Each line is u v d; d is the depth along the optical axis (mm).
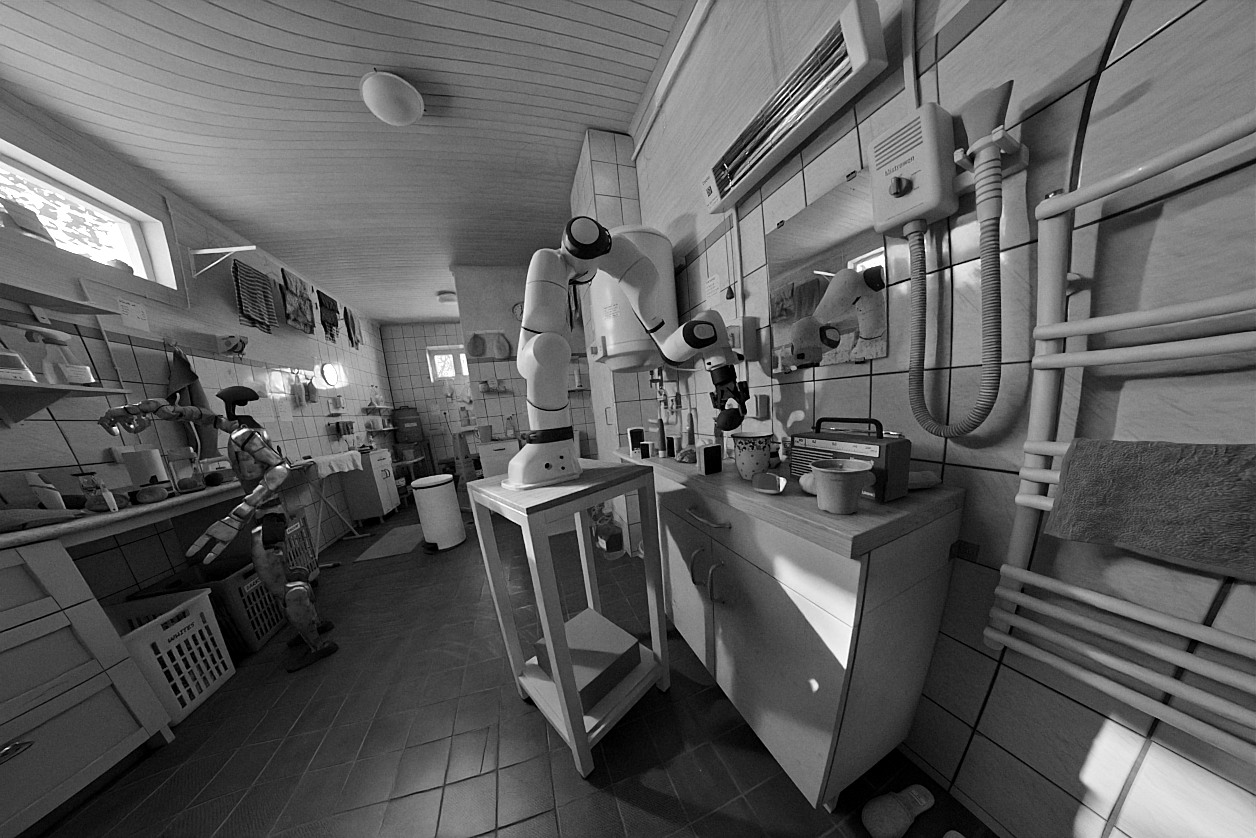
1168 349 249
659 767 725
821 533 444
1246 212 248
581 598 1523
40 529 599
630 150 1523
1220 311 228
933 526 481
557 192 1950
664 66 1110
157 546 1117
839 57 464
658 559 859
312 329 2372
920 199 438
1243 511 228
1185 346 241
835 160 618
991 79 360
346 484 2810
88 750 626
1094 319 290
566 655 635
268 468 996
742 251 963
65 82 897
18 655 570
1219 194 255
